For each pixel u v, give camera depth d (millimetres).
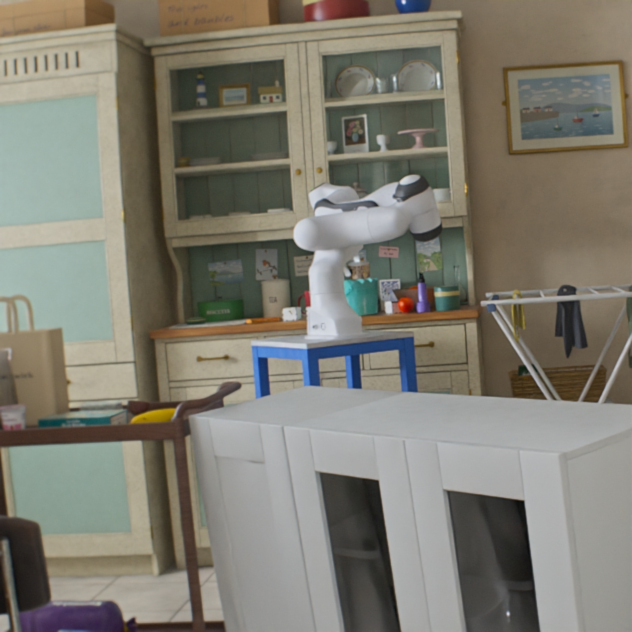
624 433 2129
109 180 4227
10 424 2877
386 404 2669
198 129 4751
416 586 2335
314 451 2488
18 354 3033
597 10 4709
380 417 2528
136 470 4302
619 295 3688
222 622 3257
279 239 4775
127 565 4382
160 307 4630
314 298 3948
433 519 2263
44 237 4249
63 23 4354
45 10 4355
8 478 4321
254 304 4796
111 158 4222
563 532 2033
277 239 4545
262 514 2683
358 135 4586
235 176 4761
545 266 4788
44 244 4251
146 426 2802
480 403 2546
